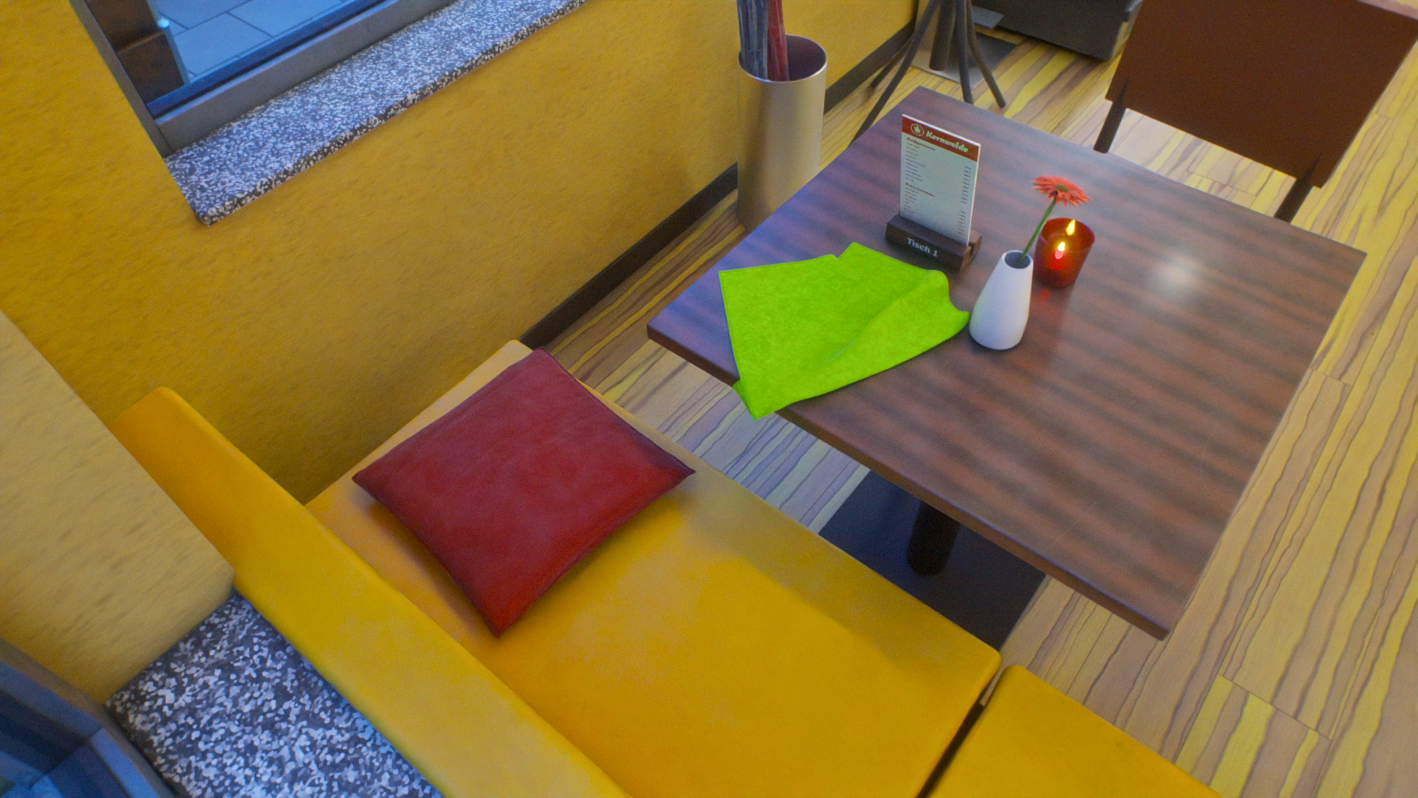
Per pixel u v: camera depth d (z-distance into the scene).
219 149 1.437
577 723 1.151
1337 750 1.539
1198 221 1.287
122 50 1.527
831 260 1.245
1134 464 1.031
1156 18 1.655
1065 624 1.699
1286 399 1.082
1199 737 1.561
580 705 1.166
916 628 1.216
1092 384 1.107
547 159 1.892
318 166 1.472
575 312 2.223
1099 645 1.670
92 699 0.854
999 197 1.335
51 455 0.713
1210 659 1.646
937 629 1.214
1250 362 1.120
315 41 1.544
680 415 2.044
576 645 1.217
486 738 0.809
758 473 1.937
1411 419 1.968
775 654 1.200
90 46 1.135
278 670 0.885
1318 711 1.581
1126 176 1.356
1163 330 1.159
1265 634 1.673
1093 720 1.131
